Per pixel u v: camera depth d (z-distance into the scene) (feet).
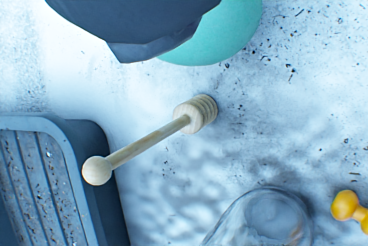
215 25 0.500
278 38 0.632
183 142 0.808
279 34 0.629
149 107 0.823
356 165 0.632
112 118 0.890
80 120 0.905
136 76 0.814
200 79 0.737
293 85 0.646
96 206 0.793
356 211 0.608
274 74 0.658
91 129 0.876
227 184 0.786
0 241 1.308
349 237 0.680
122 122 0.878
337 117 0.624
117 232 0.943
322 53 0.602
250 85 0.688
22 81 1.029
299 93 0.645
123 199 0.966
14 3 0.946
